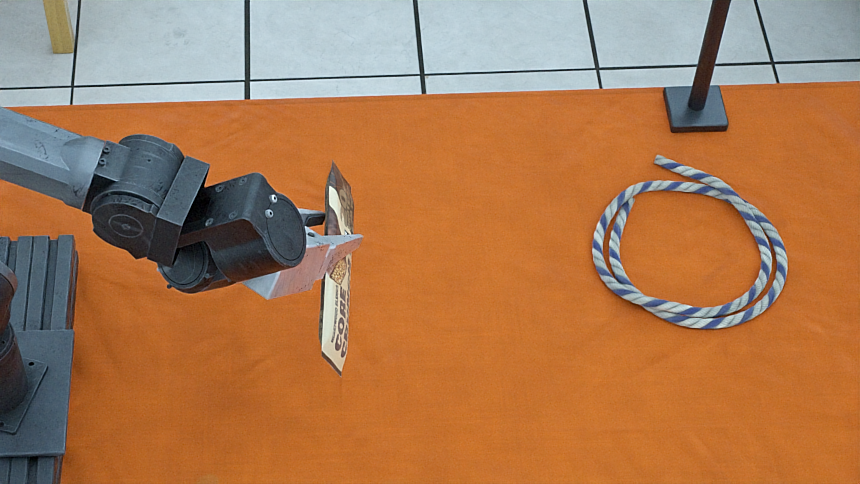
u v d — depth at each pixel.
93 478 1.498
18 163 1.193
